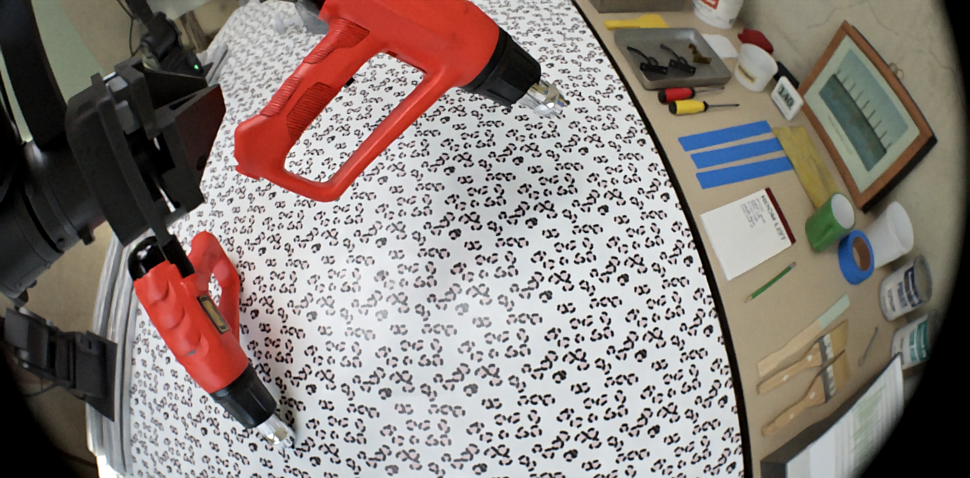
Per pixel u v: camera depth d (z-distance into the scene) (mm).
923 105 232
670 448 229
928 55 189
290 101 211
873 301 305
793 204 483
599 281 358
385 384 314
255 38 787
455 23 246
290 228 439
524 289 365
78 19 967
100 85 89
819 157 524
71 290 842
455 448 268
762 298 403
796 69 669
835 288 361
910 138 272
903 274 245
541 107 326
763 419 284
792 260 422
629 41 794
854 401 187
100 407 210
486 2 715
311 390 310
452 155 481
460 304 363
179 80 145
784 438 247
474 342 336
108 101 75
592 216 405
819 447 193
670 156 590
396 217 434
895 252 279
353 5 218
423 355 332
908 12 216
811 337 329
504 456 258
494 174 456
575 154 460
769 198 494
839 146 492
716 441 217
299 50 701
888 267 324
